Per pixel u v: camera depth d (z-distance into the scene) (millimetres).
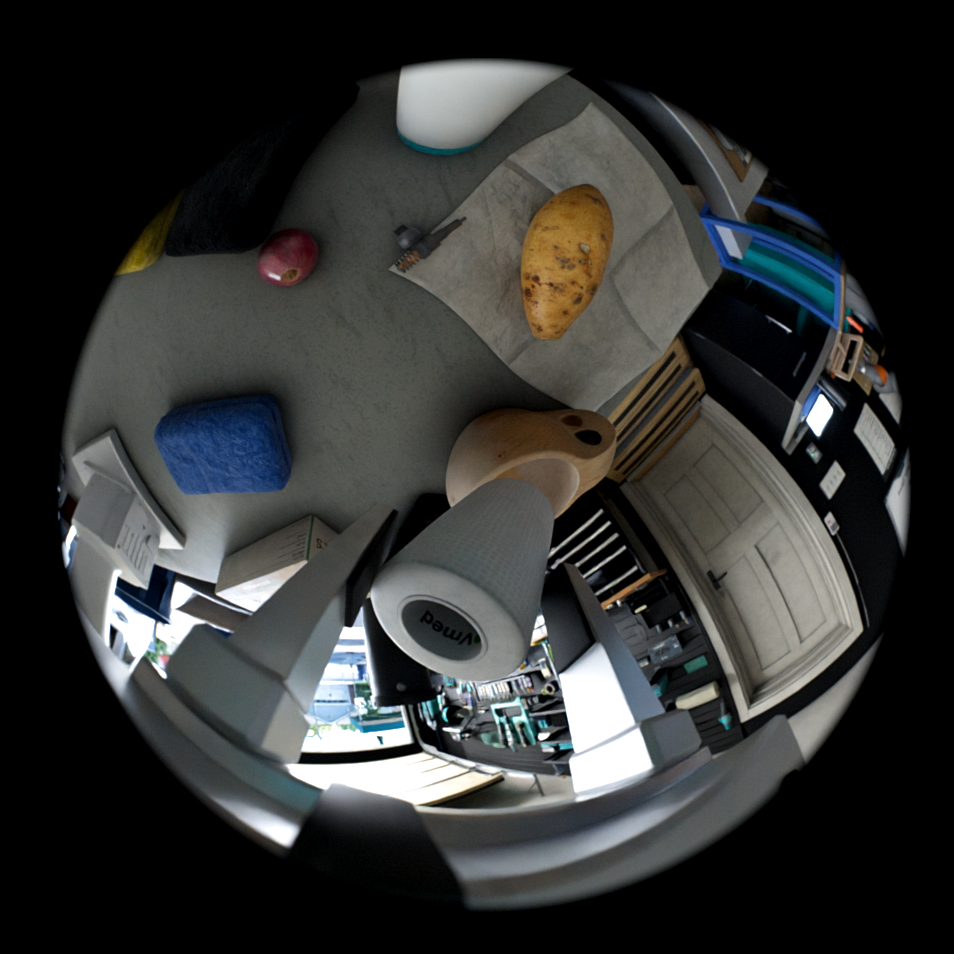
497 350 165
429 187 73
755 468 1055
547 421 162
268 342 108
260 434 120
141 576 87
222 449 112
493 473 149
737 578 1062
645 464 1710
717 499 1297
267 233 55
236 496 177
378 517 63
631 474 1763
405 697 258
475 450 155
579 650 51
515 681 2053
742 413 1084
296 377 134
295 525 224
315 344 124
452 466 169
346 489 221
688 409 1404
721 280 801
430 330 145
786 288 327
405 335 142
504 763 1866
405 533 262
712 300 822
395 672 283
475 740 2373
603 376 207
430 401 184
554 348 176
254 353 108
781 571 791
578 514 1618
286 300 96
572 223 75
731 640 913
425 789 1217
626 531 1367
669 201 76
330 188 54
